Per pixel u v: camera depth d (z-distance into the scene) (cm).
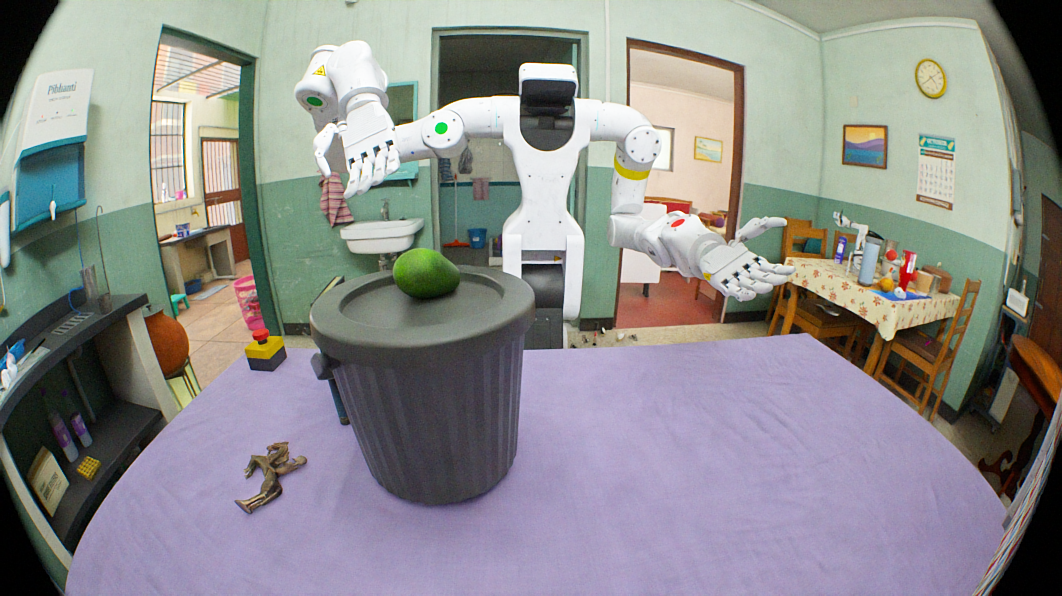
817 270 139.3
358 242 180.8
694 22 183.5
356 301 39.3
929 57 83.3
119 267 82.4
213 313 265.8
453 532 34.3
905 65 109.8
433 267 38.0
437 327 29.8
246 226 197.9
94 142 55.1
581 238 84.0
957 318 85.9
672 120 502.9
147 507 24.1
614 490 40.4
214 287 341.5
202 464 35.7
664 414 54.9
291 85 175.5
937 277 104.2
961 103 71.3
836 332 154.0
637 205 89.7
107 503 19.6
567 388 63.1
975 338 90.0
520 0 173.7
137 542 18.1
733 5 177.7
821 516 30.0
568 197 242.1
